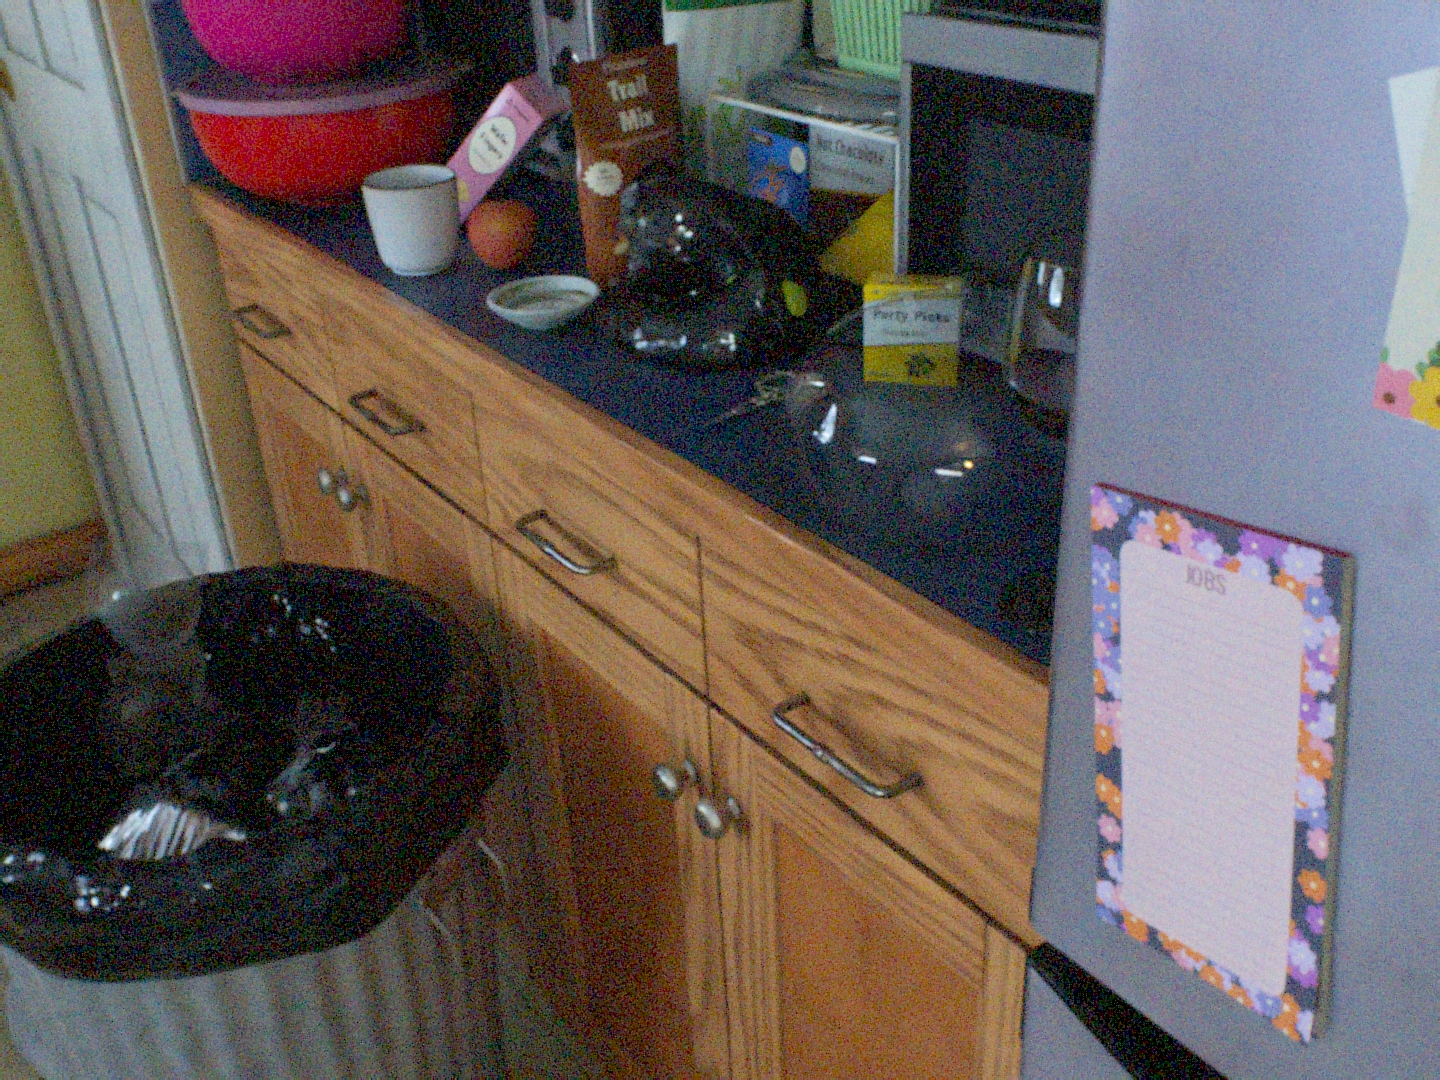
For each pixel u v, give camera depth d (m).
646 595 1.078
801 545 0.857
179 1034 1.105
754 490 0.923
